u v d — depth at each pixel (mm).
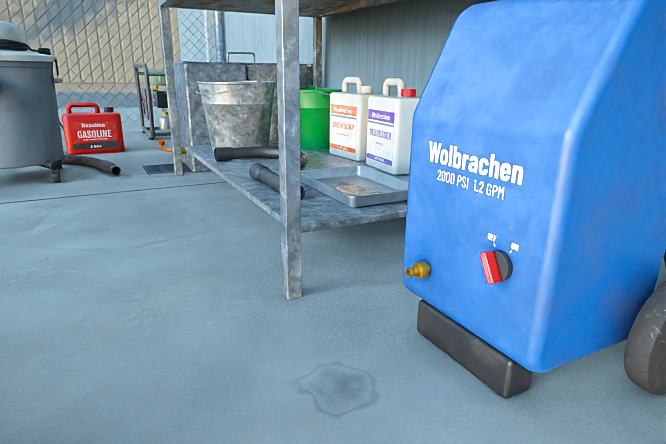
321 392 635
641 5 464
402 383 655
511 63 567
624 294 605
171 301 879
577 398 630
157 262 1056
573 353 588
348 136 1553
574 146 479
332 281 971
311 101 1685
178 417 586
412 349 736
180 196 1608
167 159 2267
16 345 734
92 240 1186
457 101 624
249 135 1620
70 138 2321
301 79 2113
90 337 758
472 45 635
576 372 684
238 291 922
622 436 564
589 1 505
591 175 501
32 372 669
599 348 619
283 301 884
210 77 1910
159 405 606
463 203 625
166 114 3012
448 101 639
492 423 583
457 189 632
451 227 653
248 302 879
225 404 610
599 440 558
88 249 1126
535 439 558
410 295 915
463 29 661
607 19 479
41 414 588
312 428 571
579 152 481
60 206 1474
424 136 679
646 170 547
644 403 622
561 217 503
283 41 745
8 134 1632
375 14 1706
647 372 589
